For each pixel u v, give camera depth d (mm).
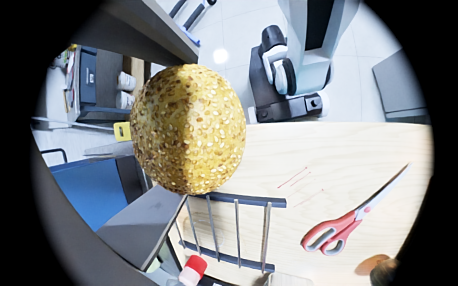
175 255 340
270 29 504
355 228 120
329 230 142
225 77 991
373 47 511
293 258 175
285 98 731
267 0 683
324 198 140
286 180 154
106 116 1131
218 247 230
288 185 154
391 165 98
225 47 921
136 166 270
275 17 715
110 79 1099
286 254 178
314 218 150
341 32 156
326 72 269
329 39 195
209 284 250
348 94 690
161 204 61
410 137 82
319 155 132
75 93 502
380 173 106
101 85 1011
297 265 176
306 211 152
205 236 235
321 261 158
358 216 119
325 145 128
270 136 149
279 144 147
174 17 993
